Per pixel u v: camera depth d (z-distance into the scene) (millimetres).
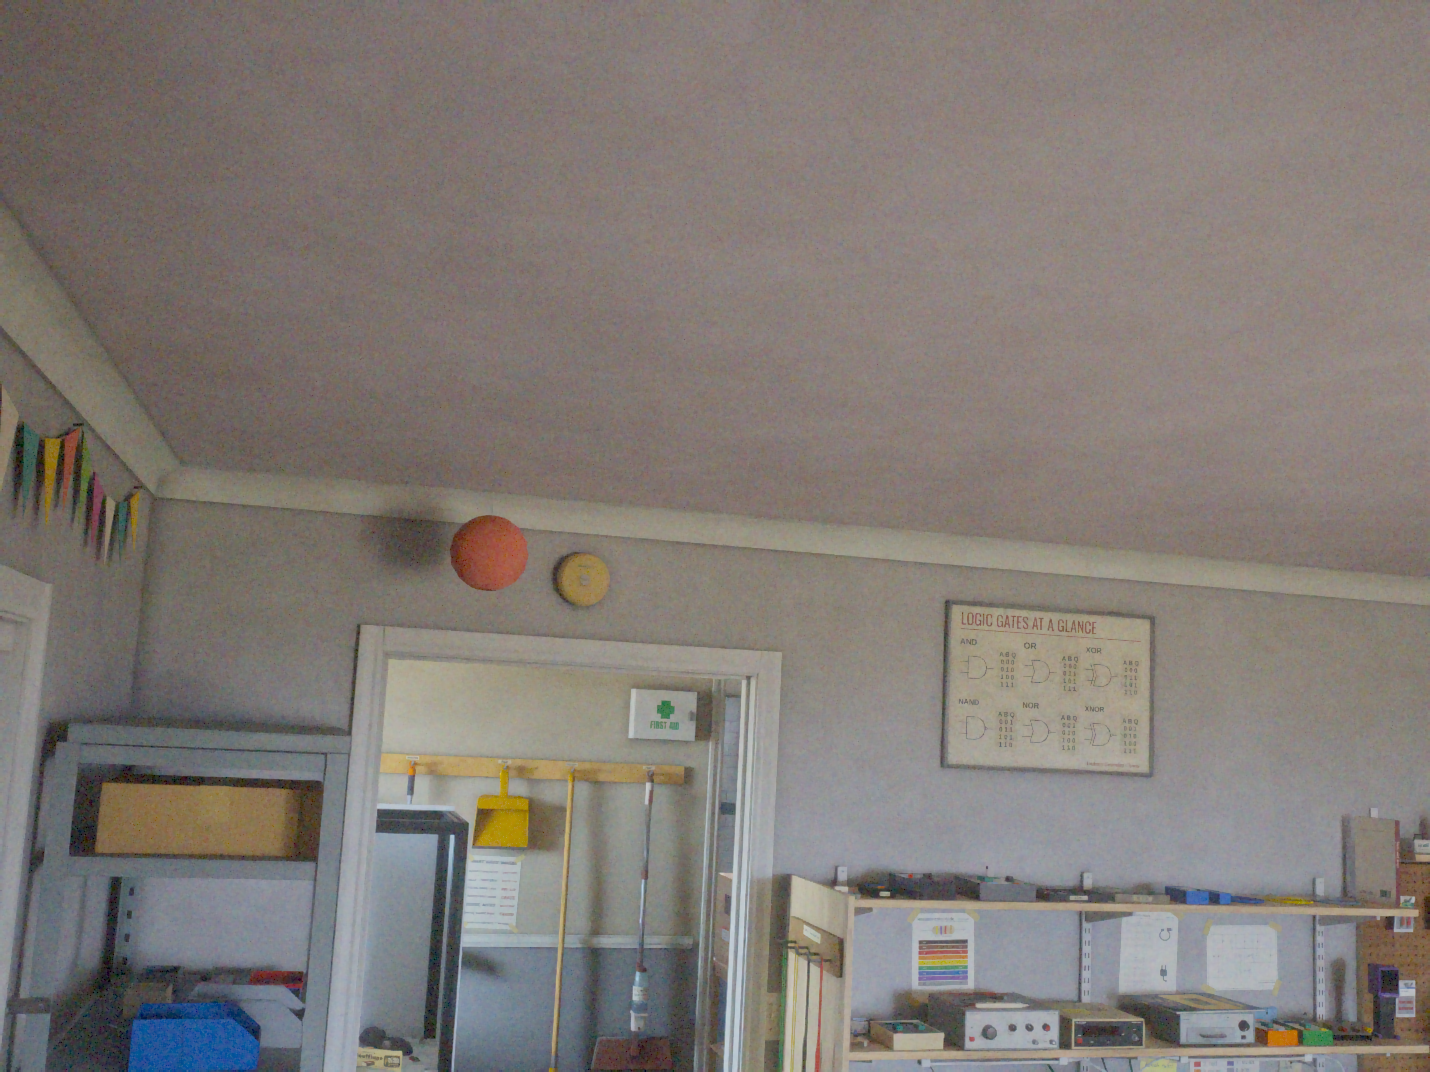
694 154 1288
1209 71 1081
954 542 3644
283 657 3201
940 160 1273
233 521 3206
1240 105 1135
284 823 2347
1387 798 3945
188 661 3146
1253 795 3832
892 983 3498
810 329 1832
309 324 1931
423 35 1087
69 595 2334
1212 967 3739
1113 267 1535
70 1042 2411
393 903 4757
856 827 3519
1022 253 1506
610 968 5513
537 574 3378
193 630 3156
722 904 7357
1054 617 3723
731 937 3472
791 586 3546
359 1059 4290
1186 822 3768
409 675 5436
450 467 3006
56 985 2510
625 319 1829
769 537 3533
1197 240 1441
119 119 1275
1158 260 1506
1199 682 3827
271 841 2338
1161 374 1966
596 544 3424
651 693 5587
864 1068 3454
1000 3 996
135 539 2840
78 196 1478
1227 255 1480
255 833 2332
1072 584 3758
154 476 3080
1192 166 1259
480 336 1948
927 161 1277
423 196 1428
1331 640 3955
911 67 1099
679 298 1727
